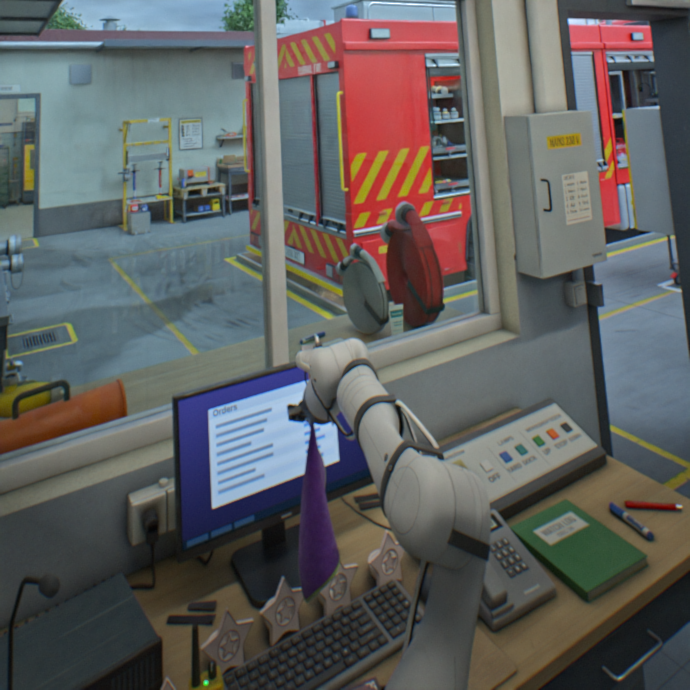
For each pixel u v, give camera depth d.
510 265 2.267
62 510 1.424
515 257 2.255
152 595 1.397
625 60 7.851
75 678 1.095
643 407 3.579
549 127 2.266
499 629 1.260
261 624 1.303
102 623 1.211
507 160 2.305
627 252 6.916
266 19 1.974
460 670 0.624
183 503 1.360
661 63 3.181
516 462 1.717
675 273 5.700
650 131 3.277
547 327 2.288
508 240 2.278
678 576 1.402
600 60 7.635
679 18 3.104
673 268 5.724
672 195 3.114
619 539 1.463
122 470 1.513
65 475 1.505
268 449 1.470
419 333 2.136
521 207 2.240
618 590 1.341
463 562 0.670
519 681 1.146
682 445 3.183
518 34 2.432
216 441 1.419
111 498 1.478
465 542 0.661
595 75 7.560
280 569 1.438
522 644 1.223
